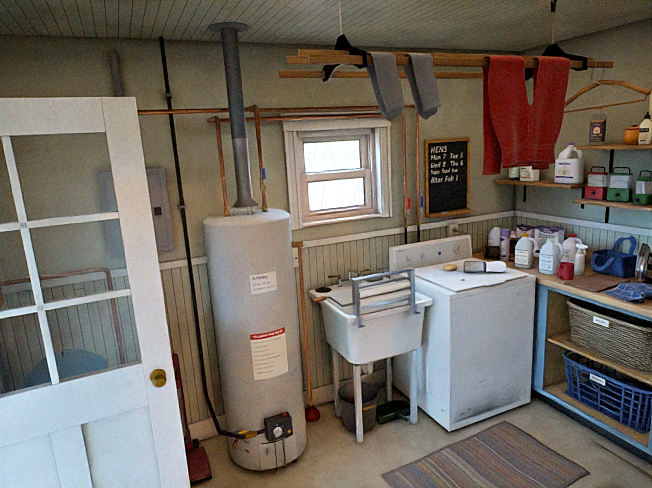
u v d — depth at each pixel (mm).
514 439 2741
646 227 2777
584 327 2751
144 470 1855
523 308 2895
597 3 2228
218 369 2894
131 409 1777
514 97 1856
